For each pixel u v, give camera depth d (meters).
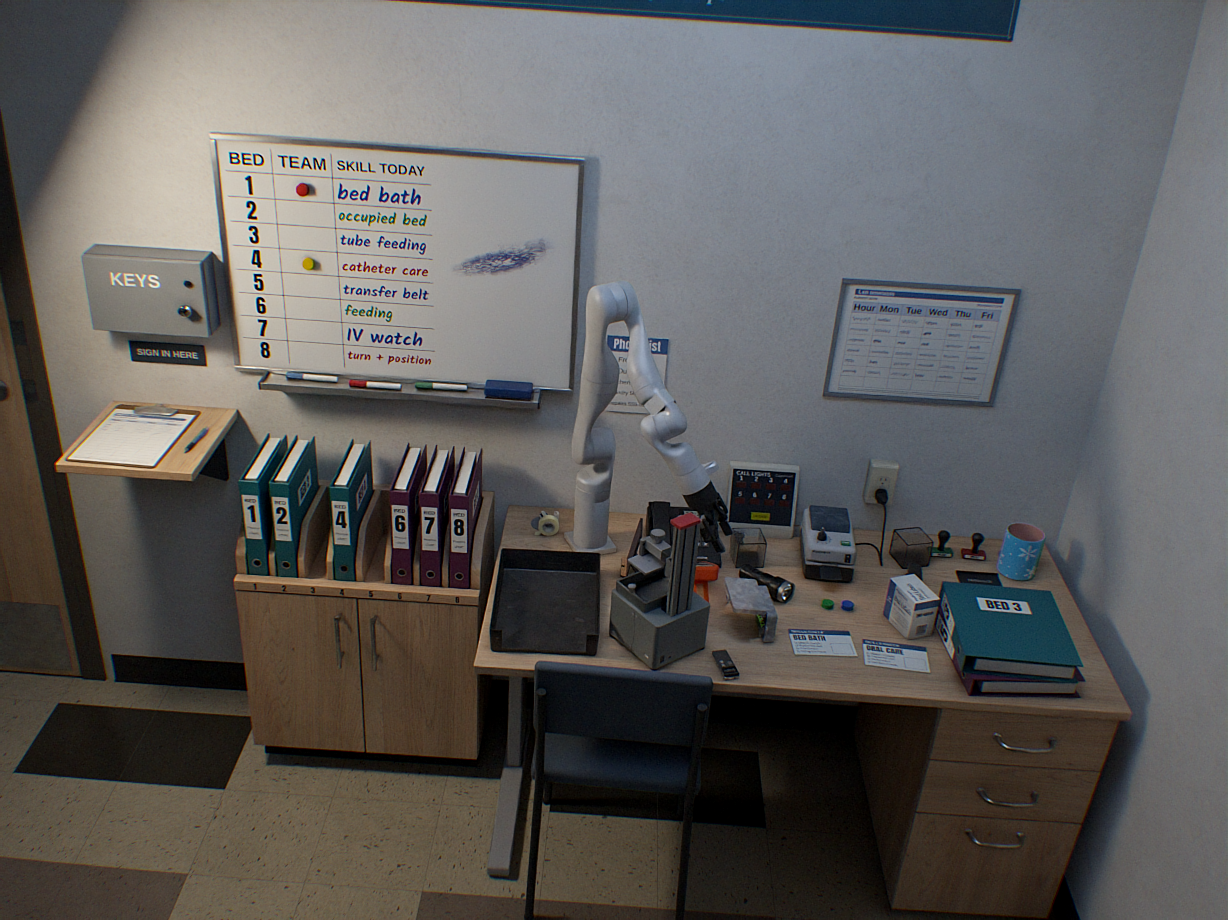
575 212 2.881
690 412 3.153
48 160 2.889
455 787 3.379
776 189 2.845
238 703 3.639
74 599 3.543
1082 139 2.754
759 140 2.790
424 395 3.057
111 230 2.973
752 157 2.810
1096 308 2.958
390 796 3.337
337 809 3.285
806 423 3.154
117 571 3.499
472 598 3.077
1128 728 2.773
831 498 3.266
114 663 3.670
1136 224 2.848
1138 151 2.761
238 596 3.109
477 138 2.817
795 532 3.260
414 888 3.064
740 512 3.212
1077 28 2.632
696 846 3.237
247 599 3.112
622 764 2.841
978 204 2.842
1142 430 2.810
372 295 3.013
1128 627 2.813
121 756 3.418
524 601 2.908
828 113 2.752
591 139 2.806
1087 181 2.802
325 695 3.265
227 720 3.572
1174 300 2.684
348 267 2.979
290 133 2.832
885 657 2.797
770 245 2.915
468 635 3.140
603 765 2.835
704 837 3.266
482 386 3.121
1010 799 2.845
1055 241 2.878
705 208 2.876
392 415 3.198
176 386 3.185
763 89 2.732
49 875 3.030
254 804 3.285
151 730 3.517
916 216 2.863
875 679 2.727
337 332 3.069
